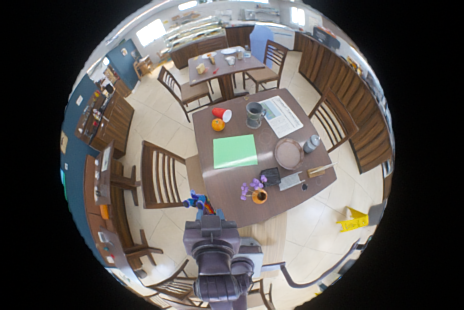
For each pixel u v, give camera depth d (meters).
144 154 0.585
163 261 1.000
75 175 0.468
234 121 0.713
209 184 0.601
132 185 1.364
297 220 1.033
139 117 2.090
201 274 0.086
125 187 1.233
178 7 1.205
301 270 0.695
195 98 1.334
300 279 0.600
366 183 0.829
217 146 0.659
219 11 1.989
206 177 0.617
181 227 1.201
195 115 0.782
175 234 1.170
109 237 0.501
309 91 1.642
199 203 0.242
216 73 0.946
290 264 0.801
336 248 0.643
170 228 1.206
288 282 0.175
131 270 0.348
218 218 0.176
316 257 0.723
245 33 1.834
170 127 1.765
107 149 0.904
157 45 2.770
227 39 1.973
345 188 0.983
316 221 0.961
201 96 1.338
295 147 0.591
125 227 1.125
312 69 1.388
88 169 0.854
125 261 0.394
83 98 0.581
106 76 2.278
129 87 2.491
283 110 0.684
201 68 0.953
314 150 0.569
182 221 1.229
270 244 0.518
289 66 1.989
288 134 0.630
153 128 1.845
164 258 1.024
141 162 0.551
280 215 0.576
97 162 0.862
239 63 0.973
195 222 0.185
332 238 0.768
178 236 1.157
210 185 0.599
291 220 1.050
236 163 0.609
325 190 1.071
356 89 0.614
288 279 0.194
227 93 1.512
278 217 0.574
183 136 1.652
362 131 0.779
